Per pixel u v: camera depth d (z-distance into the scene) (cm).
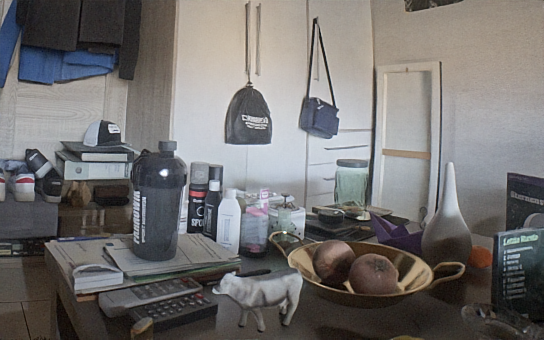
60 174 165.6
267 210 78.0
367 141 215.7
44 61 175.1
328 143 199.7
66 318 61.5
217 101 170.8
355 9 226.2
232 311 48.0
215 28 175.8
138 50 191.7
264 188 78.8
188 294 50.7
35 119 183.3
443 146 179.9
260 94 173.5
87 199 159.3
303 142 191.2
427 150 185.1
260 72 179.5
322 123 184.8
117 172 168.5
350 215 94.4
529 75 144.7
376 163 207.5
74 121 191.9
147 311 43.9
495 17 163.1
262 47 187.0
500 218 145.1
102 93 200.8
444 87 185.0
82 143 183.9
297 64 196.4
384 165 205.9
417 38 204.1
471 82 171.3
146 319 36.4
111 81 203.5
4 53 167.2
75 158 166.3
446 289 48.8
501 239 40.0
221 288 43.4
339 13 218.2
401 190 192.6
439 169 175.2
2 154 173.3
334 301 48.4
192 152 161.5
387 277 46.5
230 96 174.4
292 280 45.0
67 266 56.8
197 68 168.5
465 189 164.0
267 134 167.0
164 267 58.0
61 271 57.4
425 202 178.4
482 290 47.0
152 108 176.5
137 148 186.3
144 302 47.1
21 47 171.6
